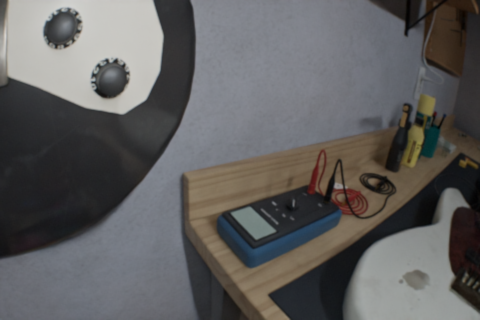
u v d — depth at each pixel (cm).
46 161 13.4
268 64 38.1
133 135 16.2
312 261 32.5
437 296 20.1
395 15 50.7
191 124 35.7
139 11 12.8
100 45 12.5
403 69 61.8
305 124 47.9
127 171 16.9
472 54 96.1
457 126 117.1
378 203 45.0
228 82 35.9
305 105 45.9
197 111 35.3
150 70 14.8
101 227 34.2
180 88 16.6
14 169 12.2
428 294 20.7
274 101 41.7
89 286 36.7
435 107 91.5
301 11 36.8
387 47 53.4
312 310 25.2
